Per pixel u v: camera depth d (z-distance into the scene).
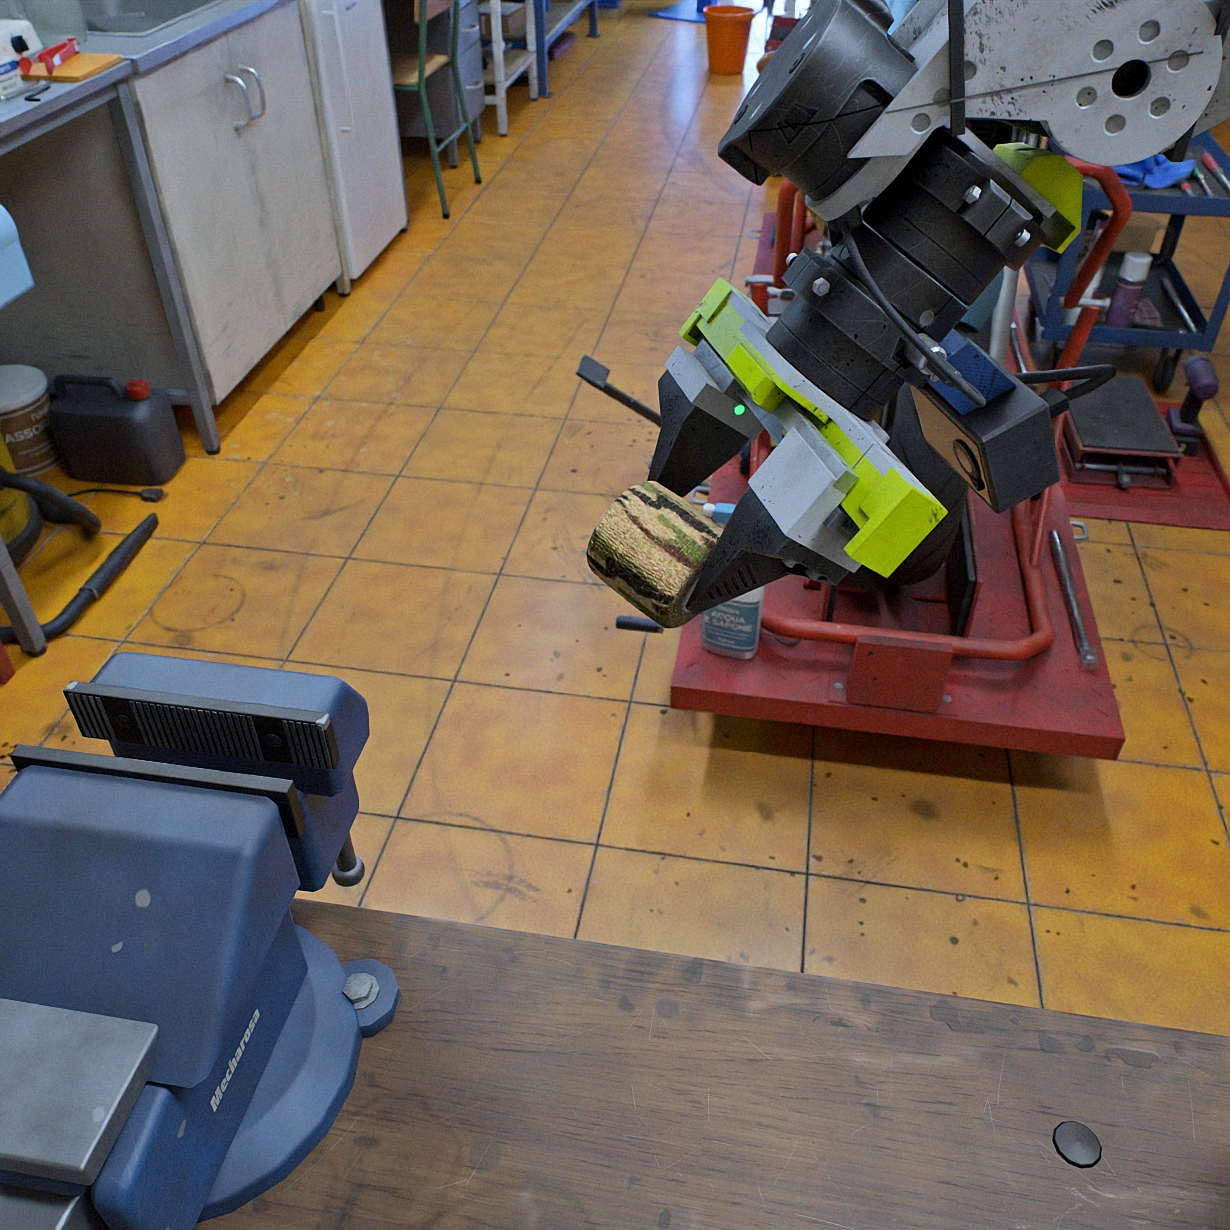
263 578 2.312
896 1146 0.503
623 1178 0.492
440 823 1.806
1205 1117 0.514
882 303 0.381
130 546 2.342
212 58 2.488
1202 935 1.638
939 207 0.397
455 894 1.694
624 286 3.494
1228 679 2.074
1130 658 2.119
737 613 1.750
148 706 0.494
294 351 3.134
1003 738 1.716
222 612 2.224
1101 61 0.353
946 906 1.678
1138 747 1.937
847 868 1.733
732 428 0.494
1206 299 3.422
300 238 3.018
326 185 3.143
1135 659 2.117
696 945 1.624
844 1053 0.538
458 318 3.307
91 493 2.563
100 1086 0.403
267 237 2.834
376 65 3.395
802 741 1.947
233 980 0.428
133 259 2.465
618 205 4.069
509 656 2.121
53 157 2.345
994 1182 0.491
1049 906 1.681
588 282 3.518
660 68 5.644
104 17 2.637
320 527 2.457
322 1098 0.506
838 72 0.369
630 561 0.464
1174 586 2.295
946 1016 0.554
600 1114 0.515
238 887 0.431
